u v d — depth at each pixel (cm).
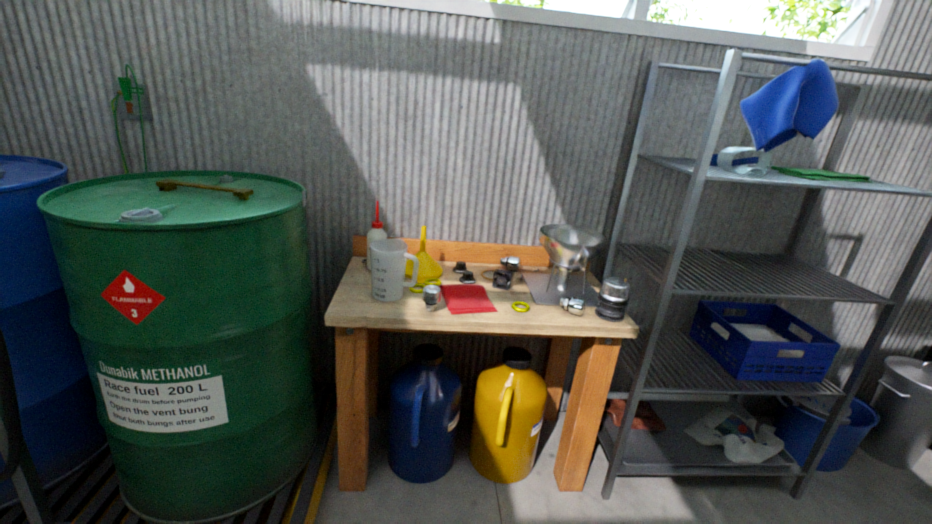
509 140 148.2
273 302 108.5
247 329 103.8
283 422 122.7
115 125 132.0
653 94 145.9
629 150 149.3
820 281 144.2
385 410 186.8
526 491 154.8
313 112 139.6
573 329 123.9
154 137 139.0
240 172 137.1
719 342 155.1
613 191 157.9
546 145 149.2
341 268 161.0
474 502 148.7
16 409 90.0
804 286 136.7
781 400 179.0
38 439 117.6
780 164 158.5
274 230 103.4
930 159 162.5
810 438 172.3
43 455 119.6
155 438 104.6
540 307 132.1
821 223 168.6
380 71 136.9
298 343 122.1
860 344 193.4
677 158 147.3
